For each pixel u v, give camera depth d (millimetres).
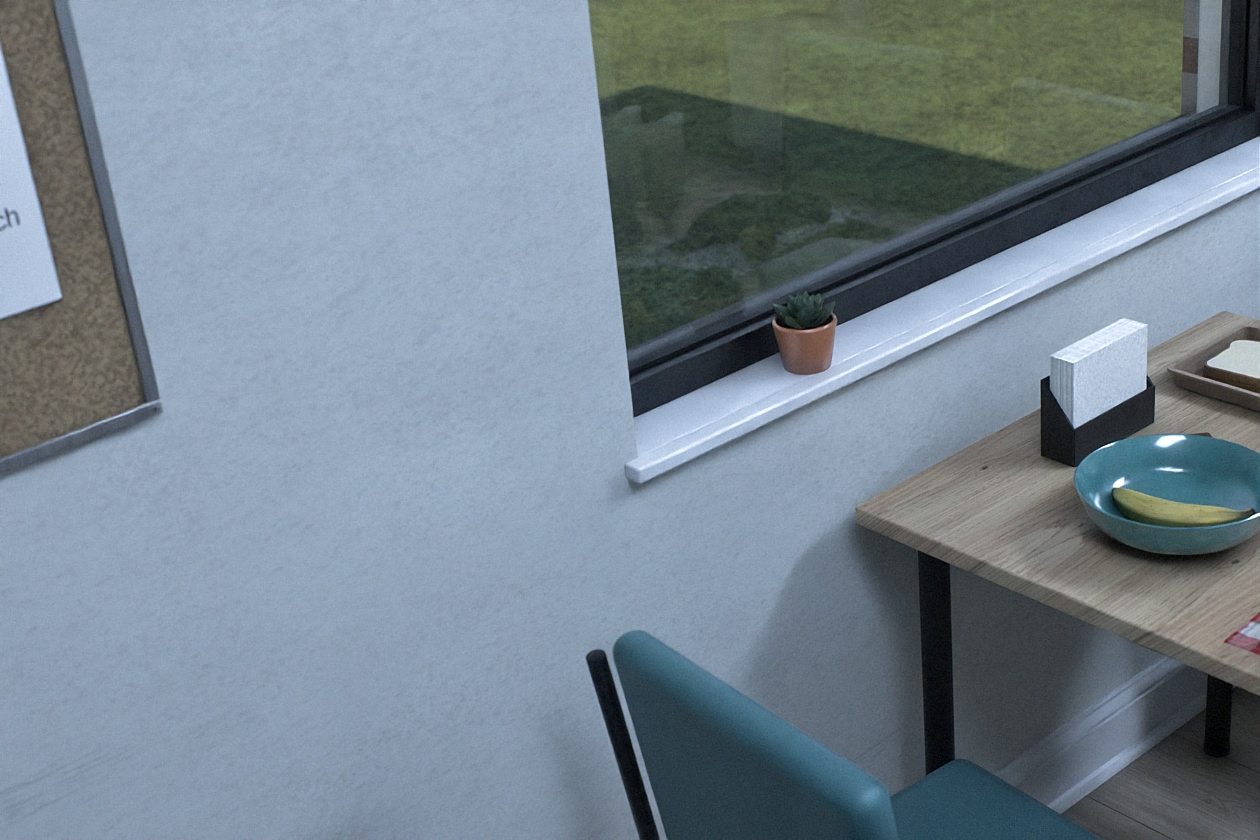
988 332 2501
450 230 1881
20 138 1544
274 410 1806
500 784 2148
